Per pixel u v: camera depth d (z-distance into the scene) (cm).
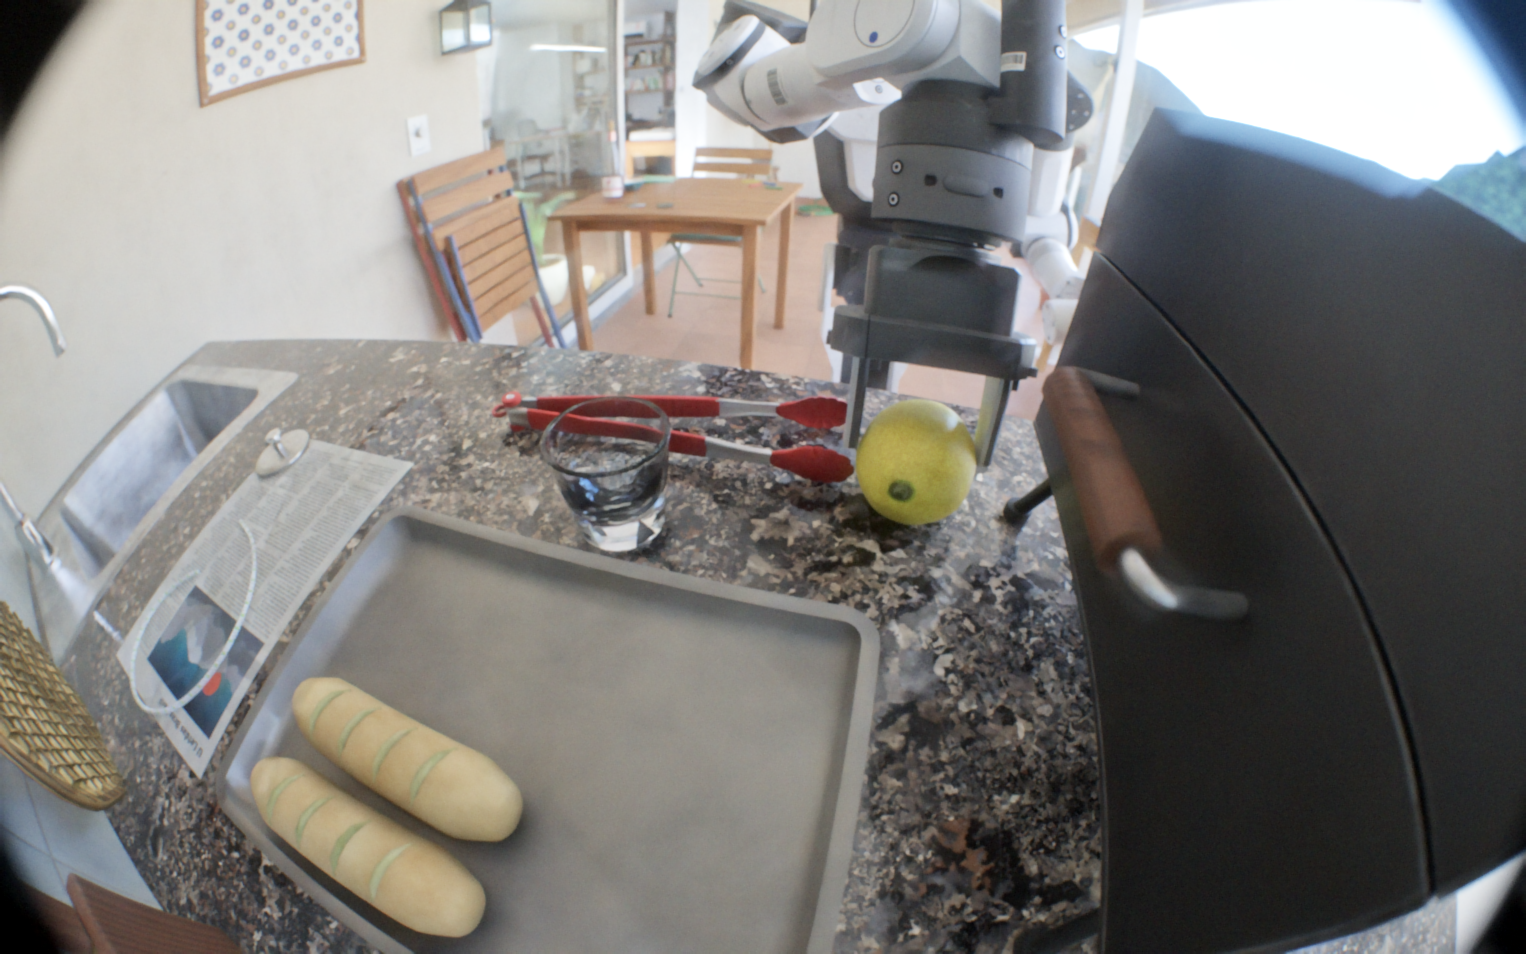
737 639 26.3
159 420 47.6
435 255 116.7
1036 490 31.4
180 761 14.5
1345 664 5.7
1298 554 8.0
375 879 11.9
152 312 45.1
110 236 28.7
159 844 9.8
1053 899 16.2
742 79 35.0
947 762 21.9
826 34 21.9
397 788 15.3
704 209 158.1
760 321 257.4
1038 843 18.4
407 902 11.8
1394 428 5.1
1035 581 30.1
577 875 16.9
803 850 18.4
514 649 24.8
